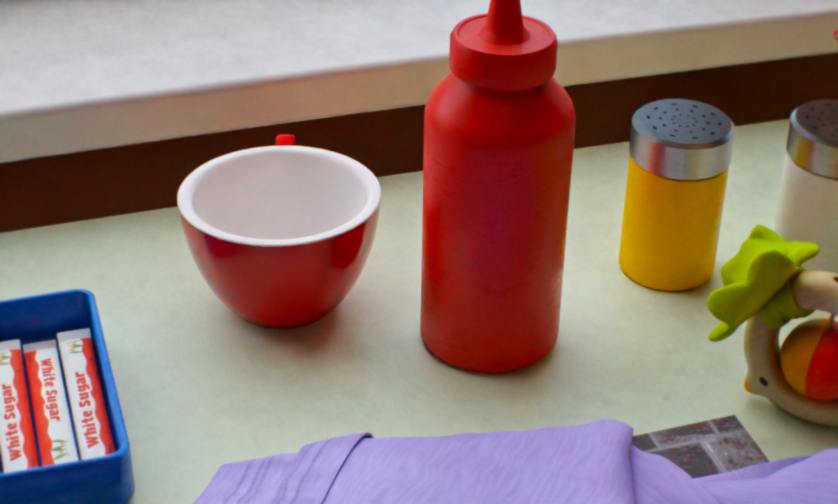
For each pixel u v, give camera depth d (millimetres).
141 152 917
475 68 599
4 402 625
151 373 667
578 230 772
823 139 688
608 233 770
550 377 669
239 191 719
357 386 662
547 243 639
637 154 699
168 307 710
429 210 642
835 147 685
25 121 752
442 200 630
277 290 661
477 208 621
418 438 608
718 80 1020
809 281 612
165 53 806
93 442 607
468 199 621
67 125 761
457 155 613
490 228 625
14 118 750
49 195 914
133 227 770
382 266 742
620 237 767
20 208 912
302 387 661
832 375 612
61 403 626
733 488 582
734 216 786
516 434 604
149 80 778
